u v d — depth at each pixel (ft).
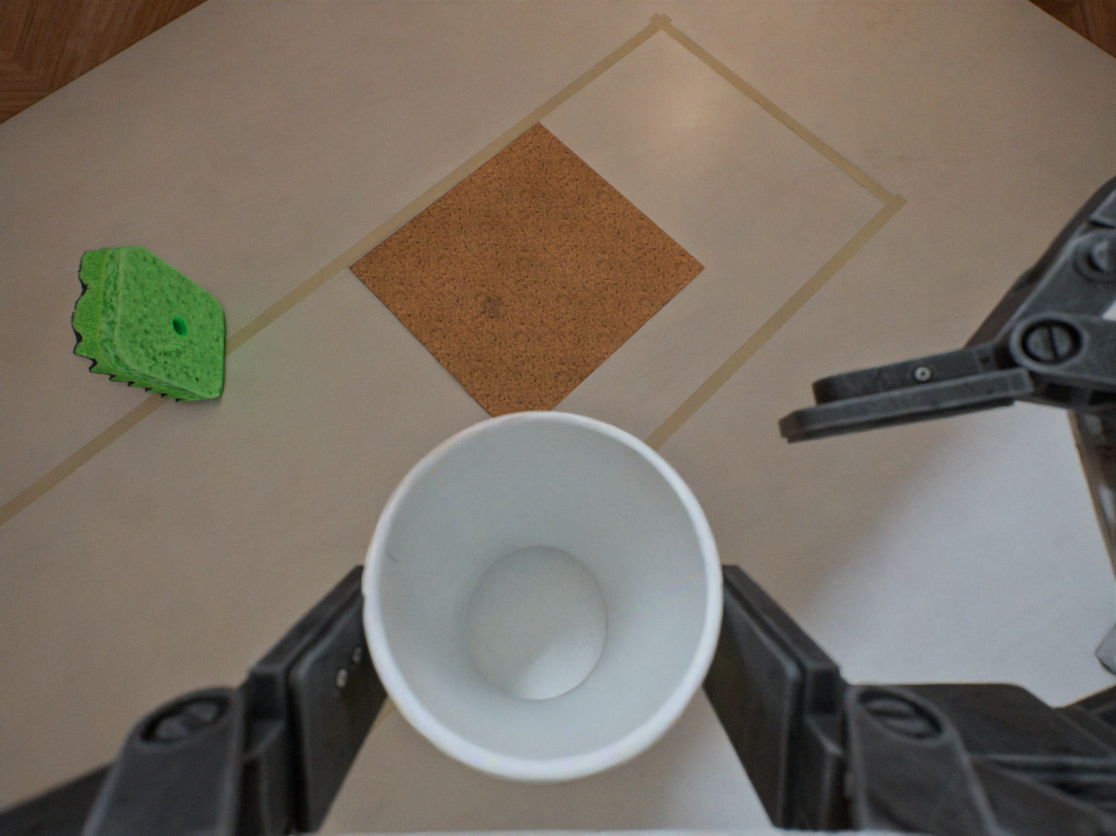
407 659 0.319
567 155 1.535
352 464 1.296
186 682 1.161
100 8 1.510
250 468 1.288
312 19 1.666
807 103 1.621
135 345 1.051
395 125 1.566
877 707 0.203
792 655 0.232
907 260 1.483
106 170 1.503
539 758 0.280
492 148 1.551
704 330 1.412
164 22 1.641
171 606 1.201
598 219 1.481
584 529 0.531
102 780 0.182
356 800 1.109
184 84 1.588
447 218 1.471
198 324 1.266
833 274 1.465
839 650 1.208
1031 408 1.374
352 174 1.517
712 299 1.437
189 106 1.567
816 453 1.329
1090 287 0.290
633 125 1.585
